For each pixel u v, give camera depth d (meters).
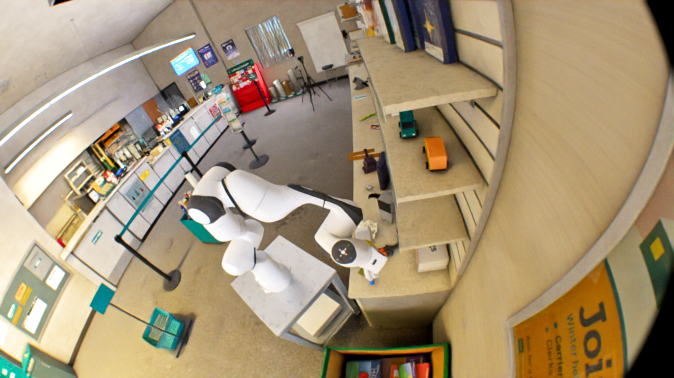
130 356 1.559
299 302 0.904
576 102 0.098
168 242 3.108
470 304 0.481
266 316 0.895
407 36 0.516
